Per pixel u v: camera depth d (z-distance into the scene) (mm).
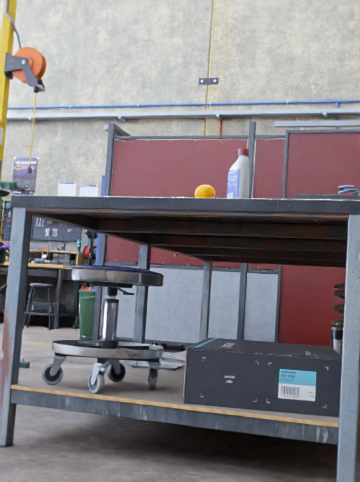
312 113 9223
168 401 2113
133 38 10242
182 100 9921
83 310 7099
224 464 2199
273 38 9627
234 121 9667
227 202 2071
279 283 5373
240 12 9804
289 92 9484
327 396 2028
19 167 10569
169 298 5681
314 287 5304
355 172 5304
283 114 9362
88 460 2136
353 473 1886
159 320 5686
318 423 1928
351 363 1917
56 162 10399
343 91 9274
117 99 10216
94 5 10484
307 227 2562
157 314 5696
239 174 2185
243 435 2701
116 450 2298
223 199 2076
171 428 2749
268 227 2609
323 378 2034
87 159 10257
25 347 6096
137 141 5904
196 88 9878
